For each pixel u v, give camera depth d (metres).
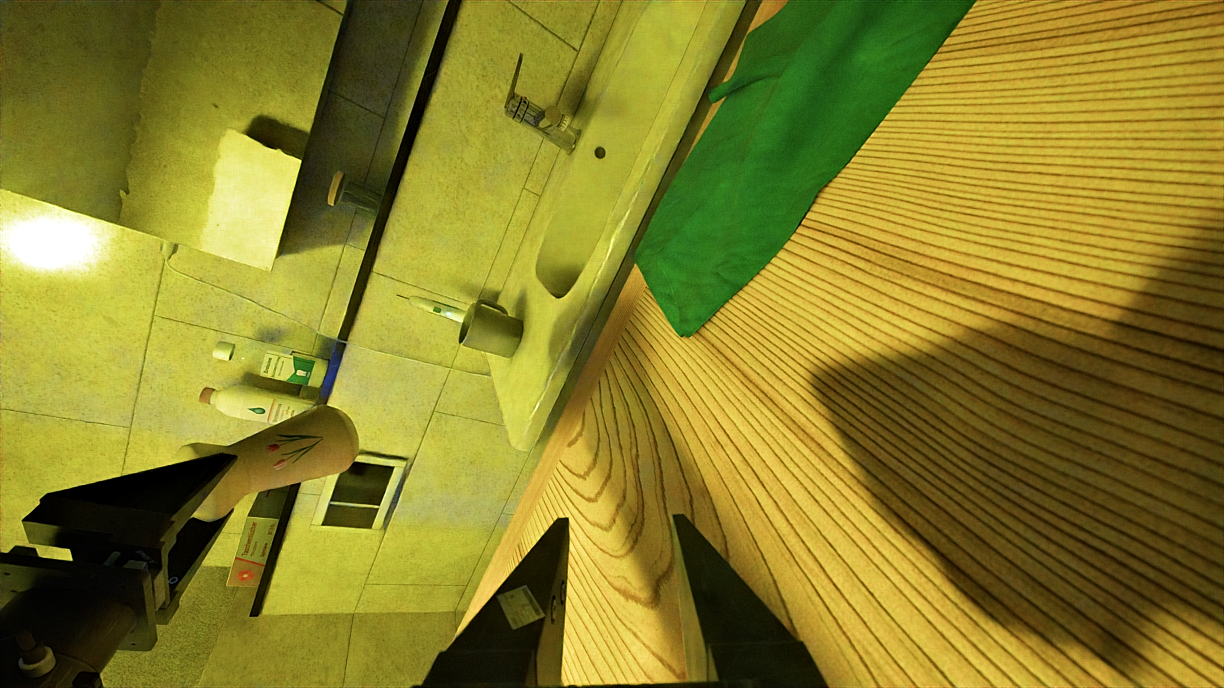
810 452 0.250
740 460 0.290
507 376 0.807
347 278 1.049
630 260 0.628
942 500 0.191
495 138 0.906
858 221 0.267
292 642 1.128
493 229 0.979
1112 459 0.153
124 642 0.291
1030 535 0.165
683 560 0.152
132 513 0.271
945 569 0.183
